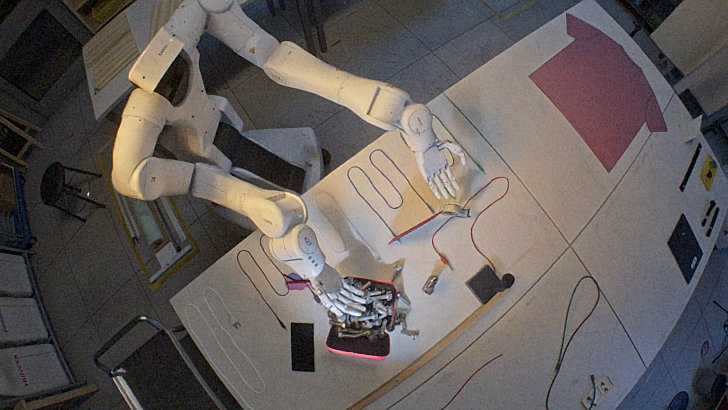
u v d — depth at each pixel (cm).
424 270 97.2
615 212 101.7
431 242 99.2
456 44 206.3
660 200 103.0
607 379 86.1
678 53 122.6
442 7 214.9
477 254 98.4
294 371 89.2
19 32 116.8
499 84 113.0
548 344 90.9
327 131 189.5
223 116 95.2
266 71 79.5
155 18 121.0
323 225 100.2
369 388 88.2
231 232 174.8
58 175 135.5
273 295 94.8
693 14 97.3
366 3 214.7
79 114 195.0
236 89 196.8
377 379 89.0
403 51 204.0
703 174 106.0
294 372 89.1
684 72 127.9
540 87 112.7
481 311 91.3
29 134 183.5
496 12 215.5
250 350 90.4
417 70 200.2
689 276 93.7
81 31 168.2
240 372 88.4
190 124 74.6
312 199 102.1
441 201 102.3
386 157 105.6
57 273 163.6
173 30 59.0
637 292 94.2
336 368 89.7
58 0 130.0
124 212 174.5
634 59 120.4
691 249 96.6
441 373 89.4
